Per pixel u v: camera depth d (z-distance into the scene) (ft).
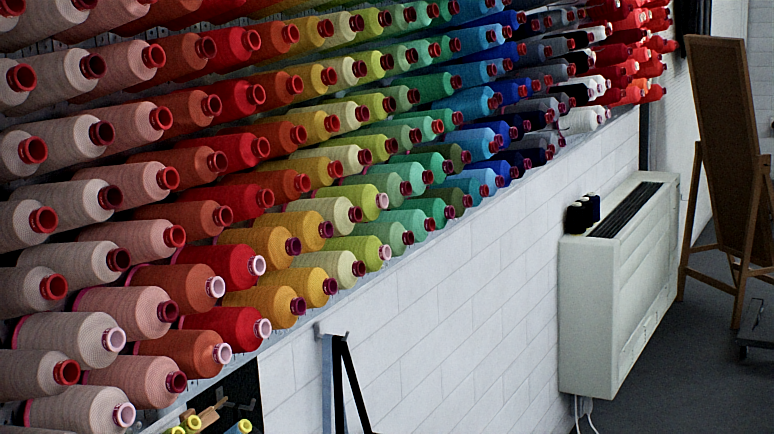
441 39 6.348
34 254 3.789
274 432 5.874
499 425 9.579
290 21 4.930
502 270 9.338
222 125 5.070
